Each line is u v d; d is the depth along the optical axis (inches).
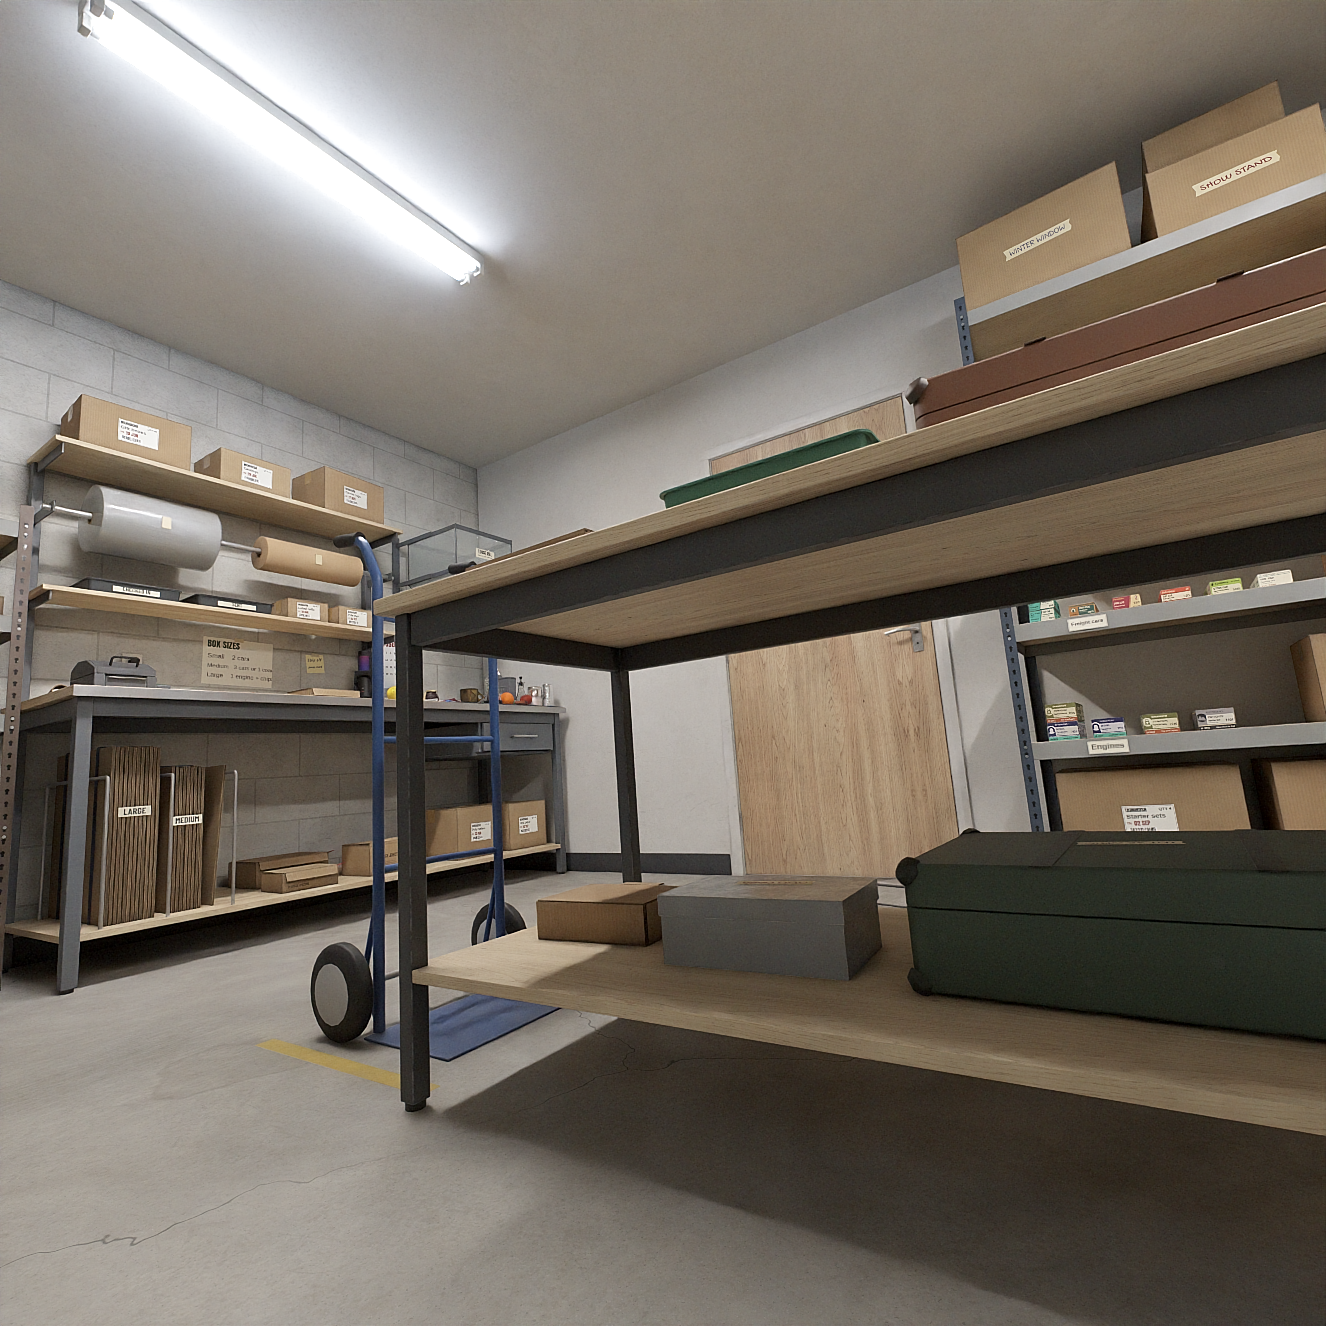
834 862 120.84
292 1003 70.50
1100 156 98.19
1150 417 26.16
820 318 129.94
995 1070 26.97
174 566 120.15
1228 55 84.79
